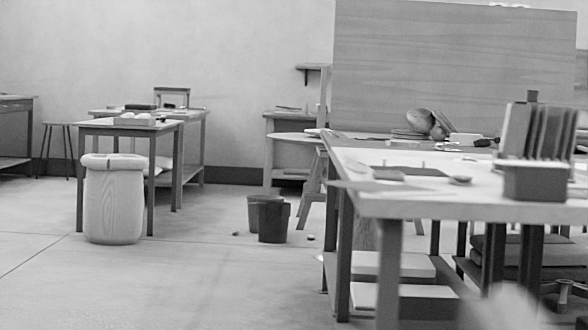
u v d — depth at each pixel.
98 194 5.947
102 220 5.949
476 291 5.079
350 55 4.898
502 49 4.893
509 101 4.913
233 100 10.003
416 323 2.378
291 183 10.068
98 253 5.689
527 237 3.498
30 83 9.995
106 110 8.134
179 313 4.296
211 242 6.312
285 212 6.388
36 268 5.125
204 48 9.963
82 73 9.985
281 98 10.000
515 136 2.439
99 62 9.976
